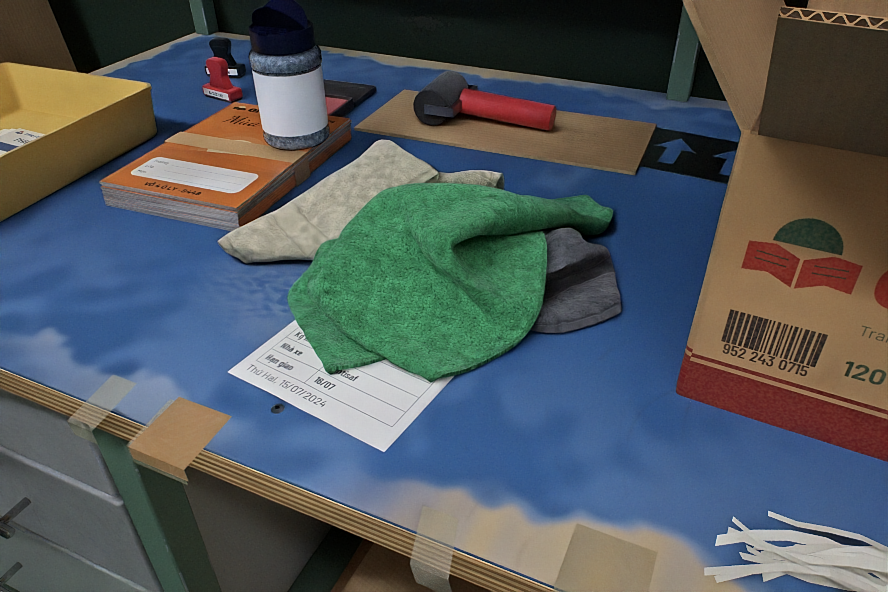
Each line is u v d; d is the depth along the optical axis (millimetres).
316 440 467
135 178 724
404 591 951
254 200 697
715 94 986
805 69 290
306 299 585
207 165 747
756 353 451
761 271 419
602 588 379
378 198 582
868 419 438
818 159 370
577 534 406
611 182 769
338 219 647
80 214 721
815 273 404
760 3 488
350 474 444
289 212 647
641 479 438
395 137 874
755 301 432
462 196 568
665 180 772
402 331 532
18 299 601
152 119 865
